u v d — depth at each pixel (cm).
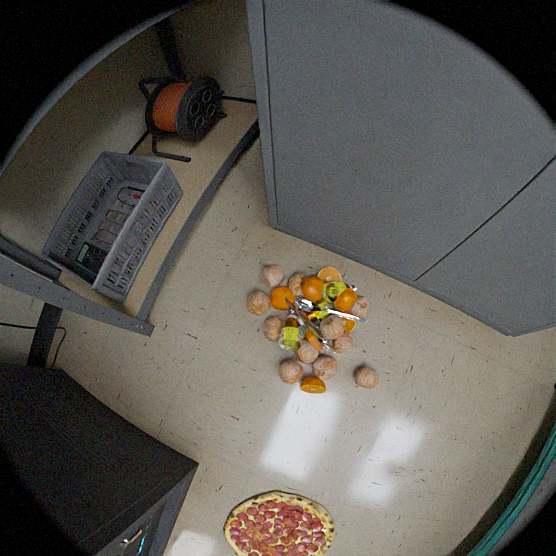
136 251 79.1
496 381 82.6
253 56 30.9
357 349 85.5
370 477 77.1
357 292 89.0
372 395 82.6
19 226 54.2
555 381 81.5
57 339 85.2
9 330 60.8
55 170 59.4
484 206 41.3
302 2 18.9
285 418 81.3
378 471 77.5
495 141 27.7
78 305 48.5
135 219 65.1
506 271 53.9
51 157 54.8
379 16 18.0
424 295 88.9
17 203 49.6
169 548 69.6
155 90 63.1
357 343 85.8
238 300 88.4
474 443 78.2
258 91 38.6
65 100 46.0
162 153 85.0
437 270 70.7
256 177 97.6
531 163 26.4
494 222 43.2
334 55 27.1
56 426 47.7
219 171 85.3
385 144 40.6
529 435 77.3
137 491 45.6
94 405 74.4
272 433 80.4
